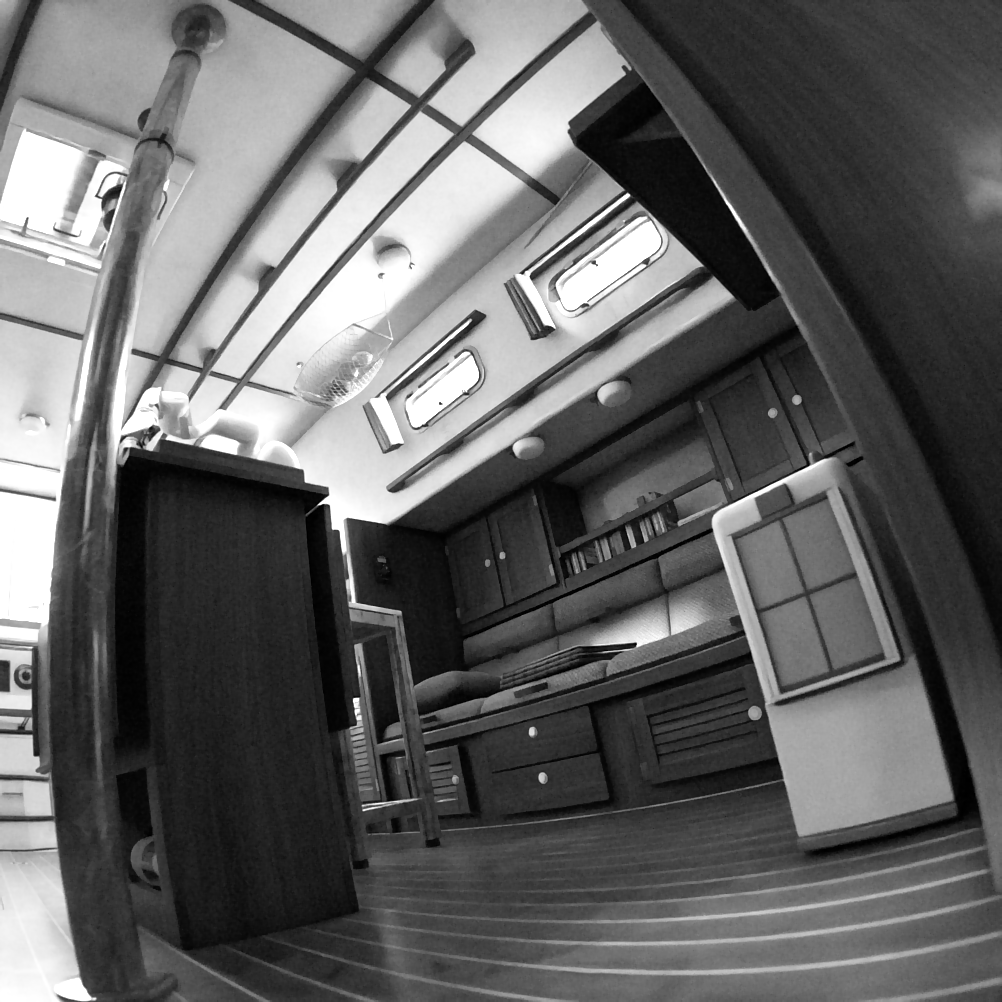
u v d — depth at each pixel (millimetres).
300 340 2461
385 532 2674
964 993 204
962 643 354
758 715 1269
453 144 1761
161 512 882
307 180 1766
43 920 728
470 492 2582
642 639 2023
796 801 612
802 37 553
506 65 1538
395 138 1702
